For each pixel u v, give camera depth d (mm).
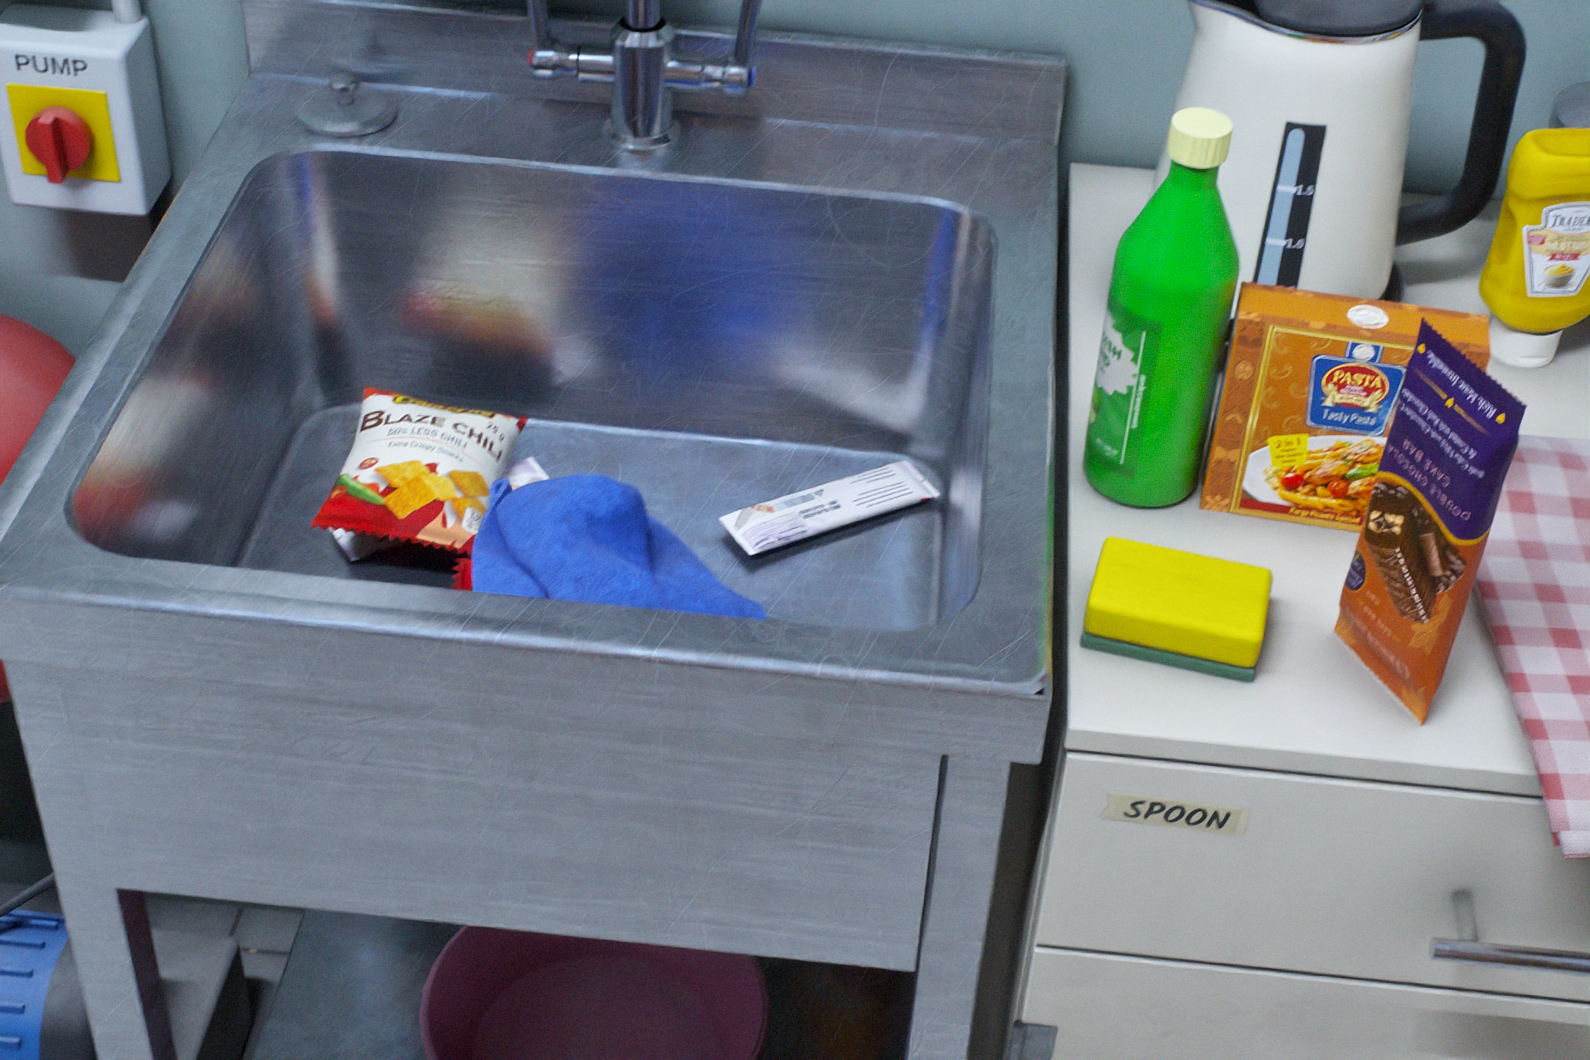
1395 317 1185
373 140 1493
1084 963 1226
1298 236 1313
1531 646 1169
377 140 1493
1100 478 1255
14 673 1195
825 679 1112
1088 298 1421
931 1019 1302
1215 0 1331
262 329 1491
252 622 1125
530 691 1136
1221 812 1143
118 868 1262
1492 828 1133
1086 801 1148
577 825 1204
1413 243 1491
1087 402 1333
